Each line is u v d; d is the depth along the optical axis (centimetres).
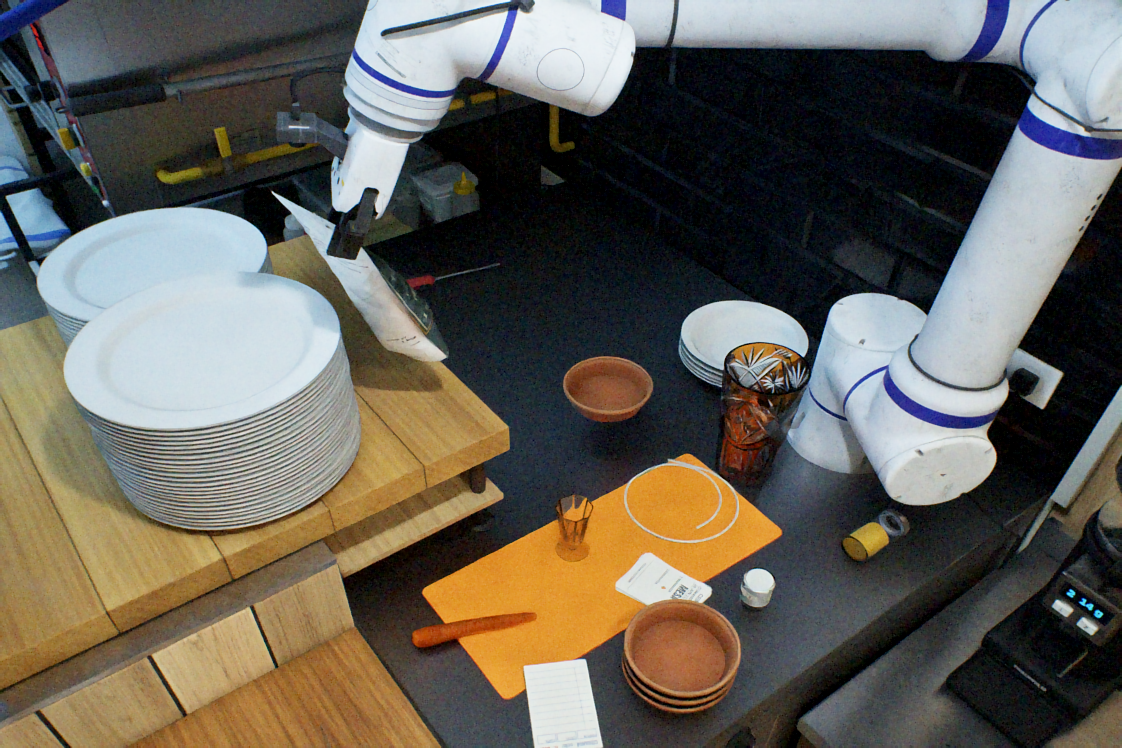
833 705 136.0
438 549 142.9
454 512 137.4
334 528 121.8
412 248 206.7
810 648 131.1
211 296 120.4
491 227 214.2
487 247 207.7
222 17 160.6
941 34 101.8
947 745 131.6
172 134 167.7
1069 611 123.0
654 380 174.4
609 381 162.8
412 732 119.1
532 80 85.1
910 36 101.6
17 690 104.2
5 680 103.4
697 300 194.3
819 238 173.6
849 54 150.8
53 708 105.0
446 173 245.9
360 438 126.2
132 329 115.2
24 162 303.4
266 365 110.9
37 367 138.2
